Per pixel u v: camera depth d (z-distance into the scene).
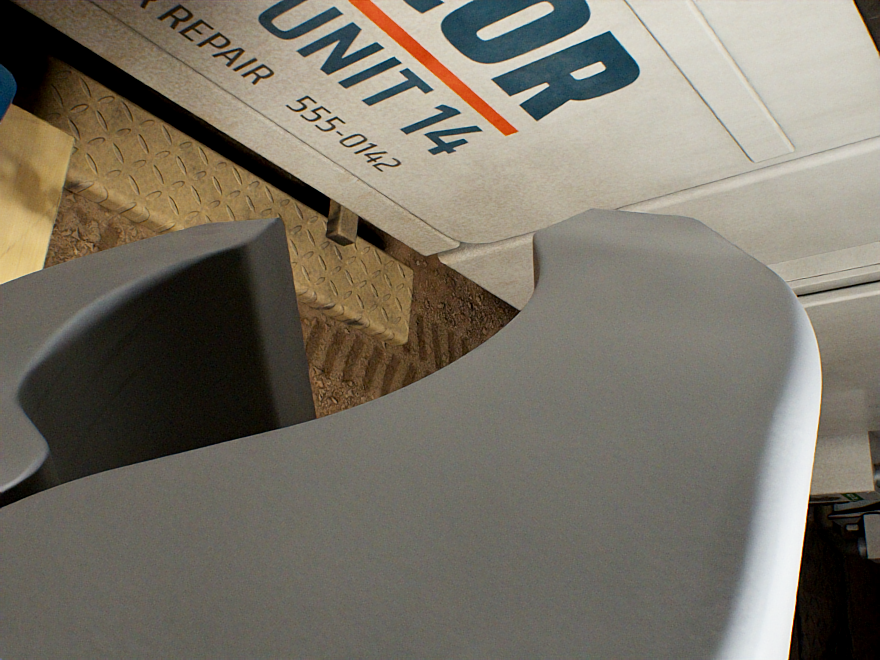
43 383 0.077
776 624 0.050
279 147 1.120
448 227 1.265
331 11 0.868
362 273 1.422
